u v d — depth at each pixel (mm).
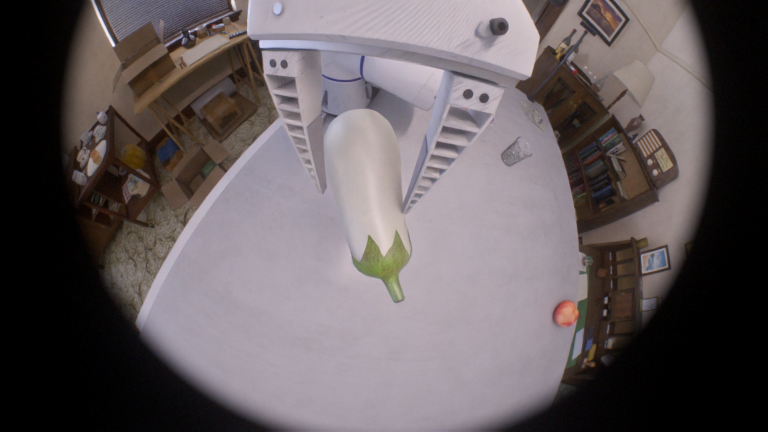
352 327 195
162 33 452
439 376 121
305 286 230
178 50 731
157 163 743
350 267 278
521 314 218
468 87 62
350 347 163
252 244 248
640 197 312
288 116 92
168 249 449
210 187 733
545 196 493
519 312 223
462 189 452
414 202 114
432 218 384
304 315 189
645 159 354
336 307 217
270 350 112
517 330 186
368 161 125
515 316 216
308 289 228
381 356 157
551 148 706
